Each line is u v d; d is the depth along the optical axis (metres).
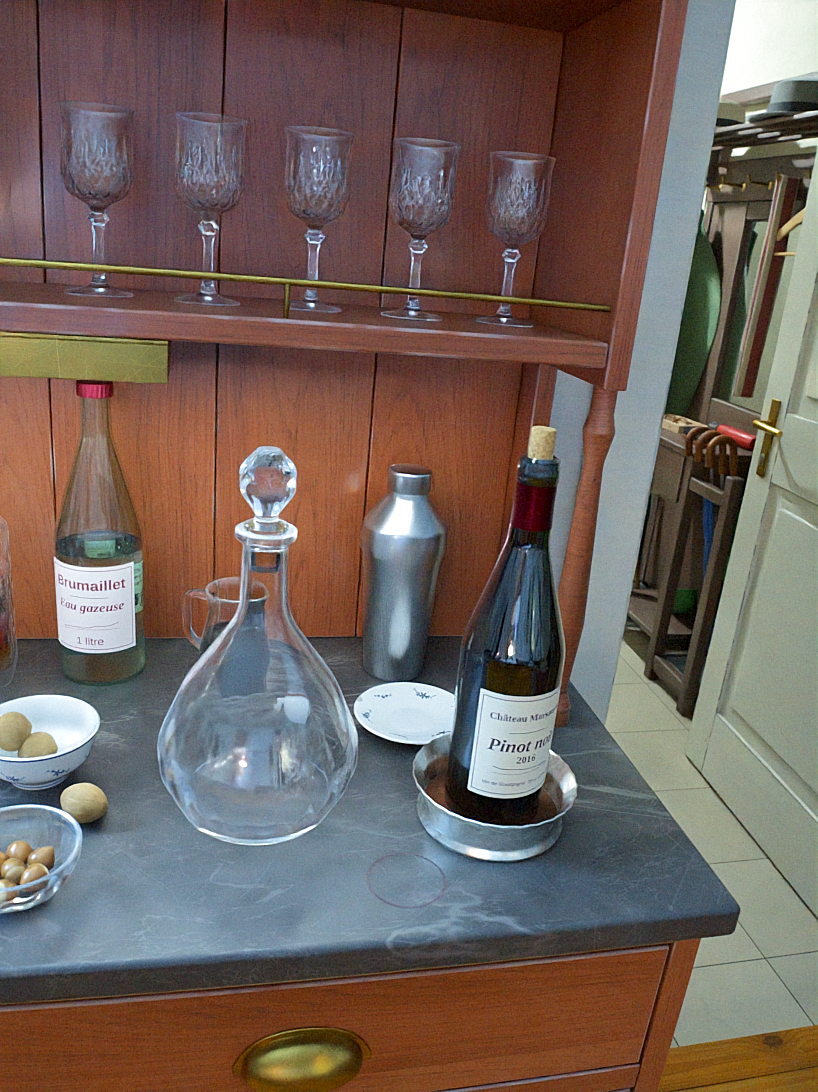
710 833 2.196
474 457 0.962
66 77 0.753
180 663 0.911
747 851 2.138
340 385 0.903
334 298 0.871
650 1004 0.687
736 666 2.303
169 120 0.782
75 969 0.528
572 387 0.992
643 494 1.042
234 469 0.910
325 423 0.914
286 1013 0.608
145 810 0.678
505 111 0.841
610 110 0.729
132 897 0.588
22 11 0.728
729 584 2.328
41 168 0.777
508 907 0.614
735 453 2.541
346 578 0.981
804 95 2.350
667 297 0.961
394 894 0.616
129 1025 0.583
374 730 0.792
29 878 0.564
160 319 0.646
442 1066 0.662
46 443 0.861
